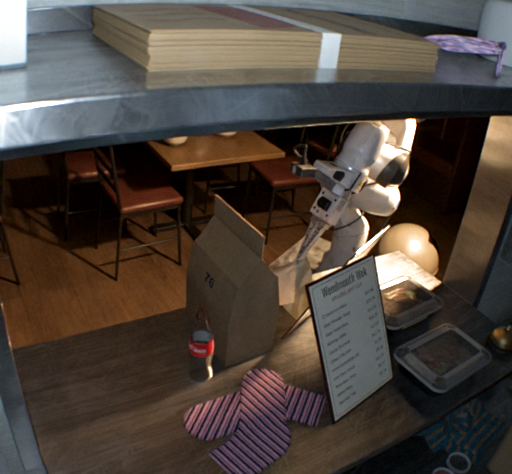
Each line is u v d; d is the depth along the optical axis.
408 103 0.480
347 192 1.235
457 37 0.699
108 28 0.473
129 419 0.973
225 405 1.035
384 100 0.462
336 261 1.686
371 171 1.293
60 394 0.998
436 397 1.111
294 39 0.446
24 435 0.807
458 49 0.599
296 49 0.450
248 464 0.912
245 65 0.434
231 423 0.994
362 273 1.082
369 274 1.097
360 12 0.766
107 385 1.043
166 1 0.607
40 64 0.396
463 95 0.518
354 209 1.656
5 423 0.778
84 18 0.554
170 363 1.126
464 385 1.150
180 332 1.220
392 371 1.150
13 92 0.321
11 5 0.352
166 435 0.952
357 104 0.447
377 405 1.079
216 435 0.964
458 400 1.106
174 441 0.942
